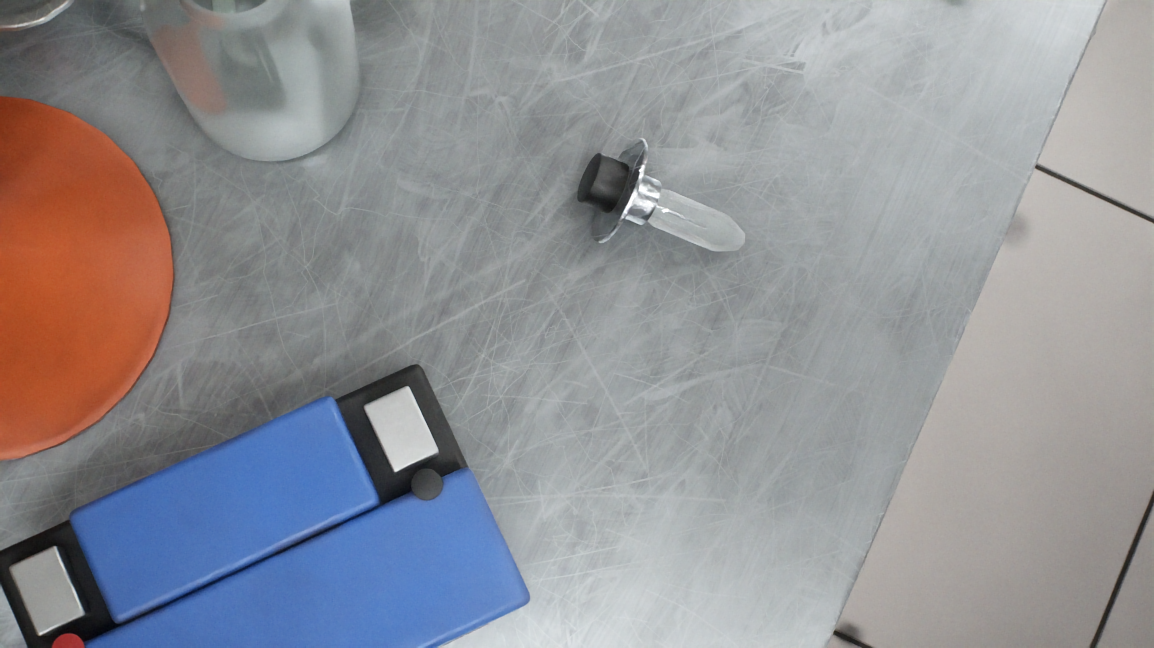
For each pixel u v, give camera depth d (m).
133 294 0.689
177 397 0.700
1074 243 1.669
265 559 0.590
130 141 0.714
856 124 0.734
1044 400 1.644
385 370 0.706
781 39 0.737
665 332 0.716
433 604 0.590
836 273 0.724
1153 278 1.668
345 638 0.587
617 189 0.692
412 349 0.708
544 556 0.699
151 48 0.720
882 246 0.727
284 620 0.586
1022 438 1.638
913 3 0.743
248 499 0.591
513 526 0.700
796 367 0.717
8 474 0.691
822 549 0.707
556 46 0.731
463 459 0.616
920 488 1.625
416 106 0.723
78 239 0.671
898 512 1.620
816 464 0.712
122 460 0.695
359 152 0.719
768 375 0.716
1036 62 0.743
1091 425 1.643
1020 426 1.639
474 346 0.710
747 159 0.729
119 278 0.684
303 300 0.708
